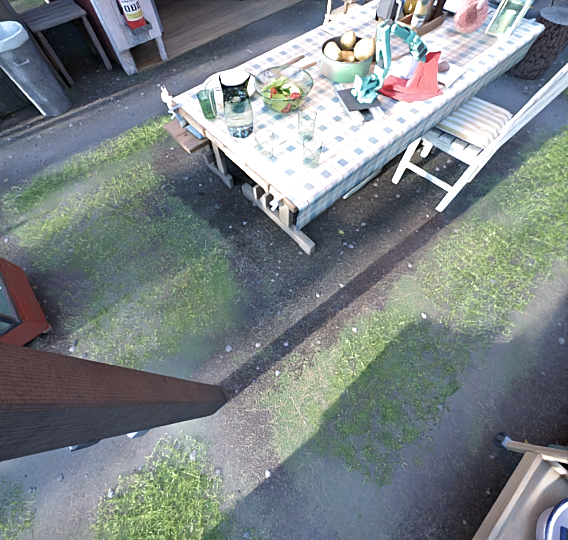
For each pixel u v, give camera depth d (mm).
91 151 2179
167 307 1555
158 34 2557
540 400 1293
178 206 1894
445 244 1700
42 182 2021
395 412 1285
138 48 2906
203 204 1898
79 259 1717
